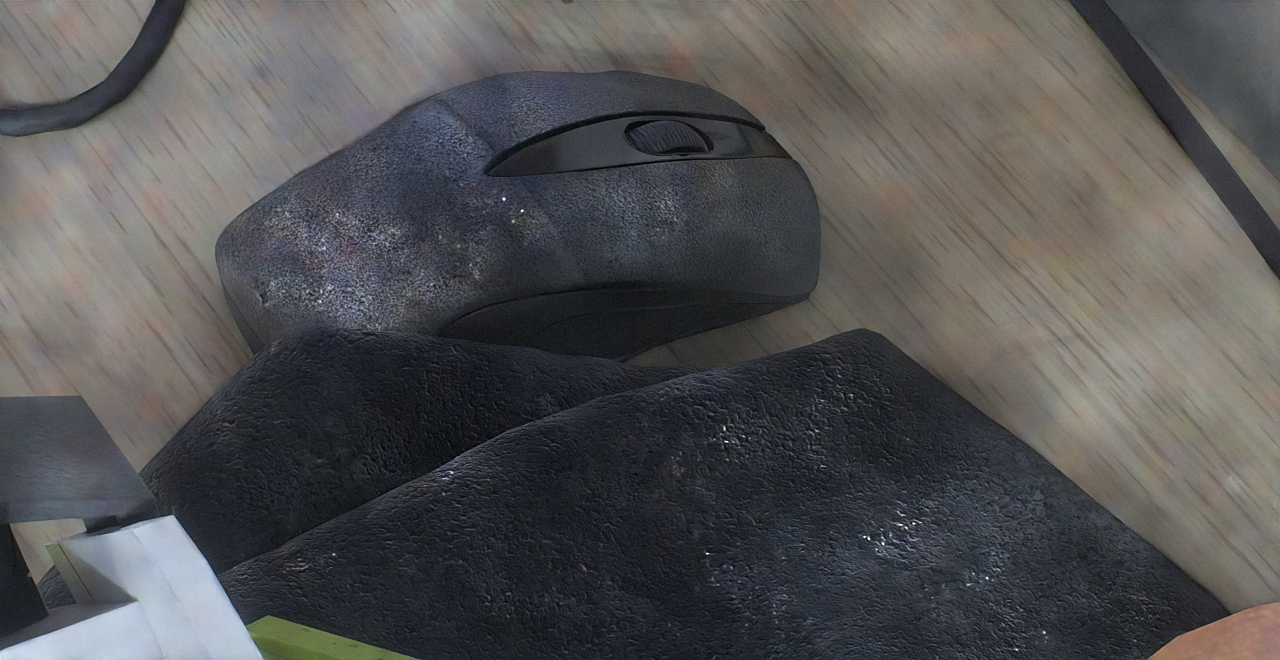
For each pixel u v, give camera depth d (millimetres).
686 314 644
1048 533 604
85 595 377
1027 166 678
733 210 646
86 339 646
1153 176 677
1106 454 637
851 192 673
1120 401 645
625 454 592
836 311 655
